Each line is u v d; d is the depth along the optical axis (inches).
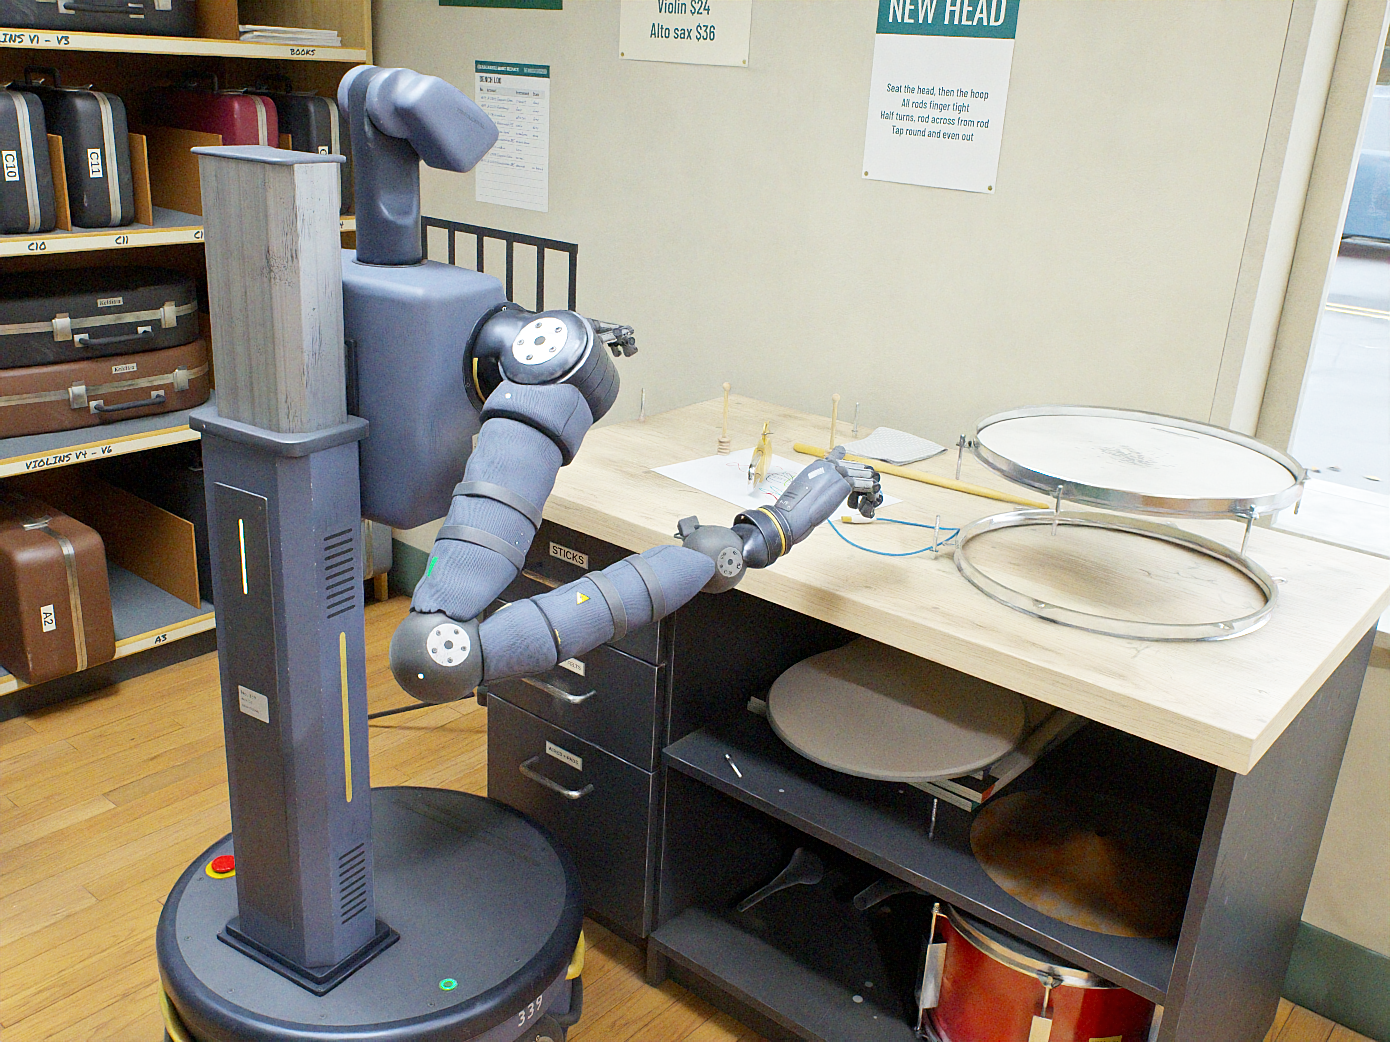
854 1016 67.19
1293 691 50.13
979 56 75.51
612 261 97.95
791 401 90.20
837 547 62.26
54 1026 69.04
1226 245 69.21
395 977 59.13
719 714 72.23
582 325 51.87
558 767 74.24
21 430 97.63
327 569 52.45
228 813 88.74
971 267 79.05
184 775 92.94
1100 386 75.54
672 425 81.13
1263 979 67.28
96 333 99.86
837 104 82.39
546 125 98.97
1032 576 60.11
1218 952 55.07
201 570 110.84
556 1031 64.08
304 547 51.48
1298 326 72.98
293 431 50.46
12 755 94.11
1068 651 52.45
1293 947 75.67
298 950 58.26
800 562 60.10
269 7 113.41
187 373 106.47
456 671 46.74
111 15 92.24
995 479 74.21
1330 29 66.66
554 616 48.91
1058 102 73.24
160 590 113.58
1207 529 67.96
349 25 107.07
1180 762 70.49
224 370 51.14
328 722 54.58
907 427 84.64
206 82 118.77
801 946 72.27
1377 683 69.47
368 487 54.57
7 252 88.76
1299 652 53.67
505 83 100.73
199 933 61.23
